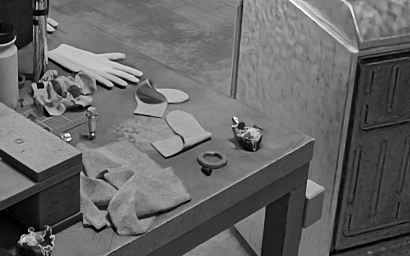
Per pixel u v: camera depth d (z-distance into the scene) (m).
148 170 2.100
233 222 2.140
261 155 2.176
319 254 2.862
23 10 2.460
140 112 2.285
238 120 2.265
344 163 2.731
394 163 2.793
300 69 2.790
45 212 1.868
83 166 2.085
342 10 2.578
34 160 1.843
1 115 1.964
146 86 2.303
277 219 2.315
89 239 1.902
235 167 2.132
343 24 2.585
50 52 2.483
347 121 2.639
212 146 2.194
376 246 2.931
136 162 2.110
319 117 2.741
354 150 2.708
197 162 2.140
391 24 2.577
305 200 2.325
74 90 2.310
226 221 2.120
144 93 2.327
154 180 2.016
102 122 2.249
